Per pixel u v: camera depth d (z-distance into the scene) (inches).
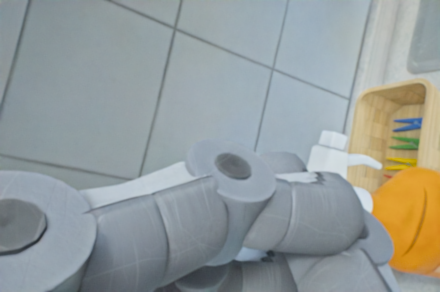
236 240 2.47
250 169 2.47
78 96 16.87
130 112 17.91
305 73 22.68
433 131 18.65
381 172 22.83
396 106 22.74
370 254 2.88
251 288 3.00
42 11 16.19
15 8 11.66
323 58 23.28
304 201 2.53
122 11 17.67
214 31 19.85
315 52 22.99
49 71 16.34
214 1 19.82
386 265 2.96
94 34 17.13
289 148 22.28
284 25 21.89
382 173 22.85
